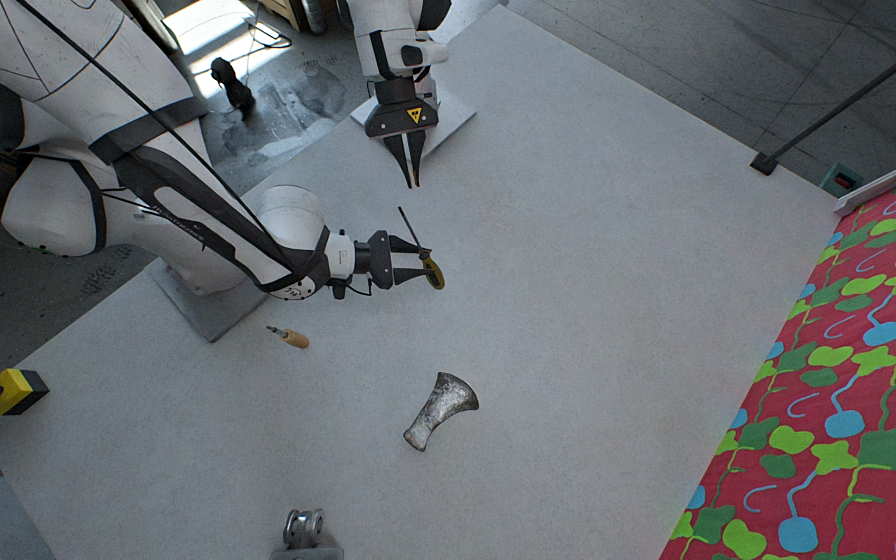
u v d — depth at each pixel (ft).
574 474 2.259
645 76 7.371
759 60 7.629
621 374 2.495
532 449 2.306
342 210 2.932
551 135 3.276
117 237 1.682
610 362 2.524
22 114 1.209
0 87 1.138
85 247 1.548
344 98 6.957
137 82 0.918
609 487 2.236
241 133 6.581
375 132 1.704
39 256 5.592
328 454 2.268
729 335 2.617
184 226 1.140
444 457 2.277
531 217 2.948
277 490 2.189
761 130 6.900
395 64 1.492
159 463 2.228
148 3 7.014
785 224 2.980
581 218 2.956
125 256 5.626
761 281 2.783
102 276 5.495
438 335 2.567
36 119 1.255
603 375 2.490
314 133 6.621
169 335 2.523
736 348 2.582
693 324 2.641
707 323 2.646
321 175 3.054
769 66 7.567
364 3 1.390
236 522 2.124
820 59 7.685
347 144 3.184
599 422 2.376
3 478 3.509
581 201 3.018
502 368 2.491
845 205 2.958
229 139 6.524
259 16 7.780
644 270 2.794
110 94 0.889
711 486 2.161
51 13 0.769
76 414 2.320
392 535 2.118
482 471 2.253
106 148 0.923
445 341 2.552
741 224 2.970
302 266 1.391
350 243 1.979
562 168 3.141
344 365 2.474
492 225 2.912
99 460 2.227
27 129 1.242
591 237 2.892
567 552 2.107
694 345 2.583
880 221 2.582
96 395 2.366
